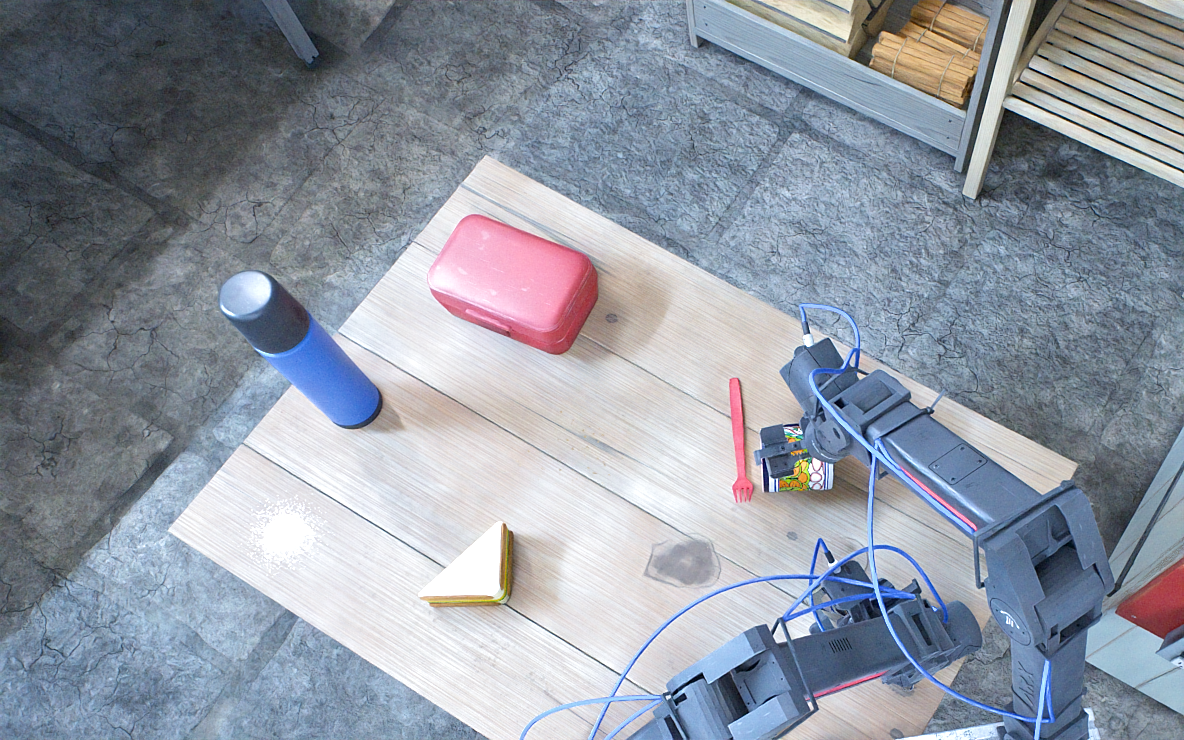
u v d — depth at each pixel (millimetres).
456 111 2351
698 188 2263
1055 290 2150
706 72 2365
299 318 1059
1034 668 815
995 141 2278
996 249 2187
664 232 2232
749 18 2202
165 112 2368
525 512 1217
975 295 2153
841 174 2264
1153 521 1663
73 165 2325
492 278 1235
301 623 1969
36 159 2326
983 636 1918
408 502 1226
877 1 2205
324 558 1206
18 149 2334
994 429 1233
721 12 2232
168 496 2065
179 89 2385
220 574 2007
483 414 1261
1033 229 2204
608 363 1279
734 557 1191
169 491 2068
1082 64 1960
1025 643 750
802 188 2254
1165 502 1674
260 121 2355
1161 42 1970
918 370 2105
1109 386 2075
